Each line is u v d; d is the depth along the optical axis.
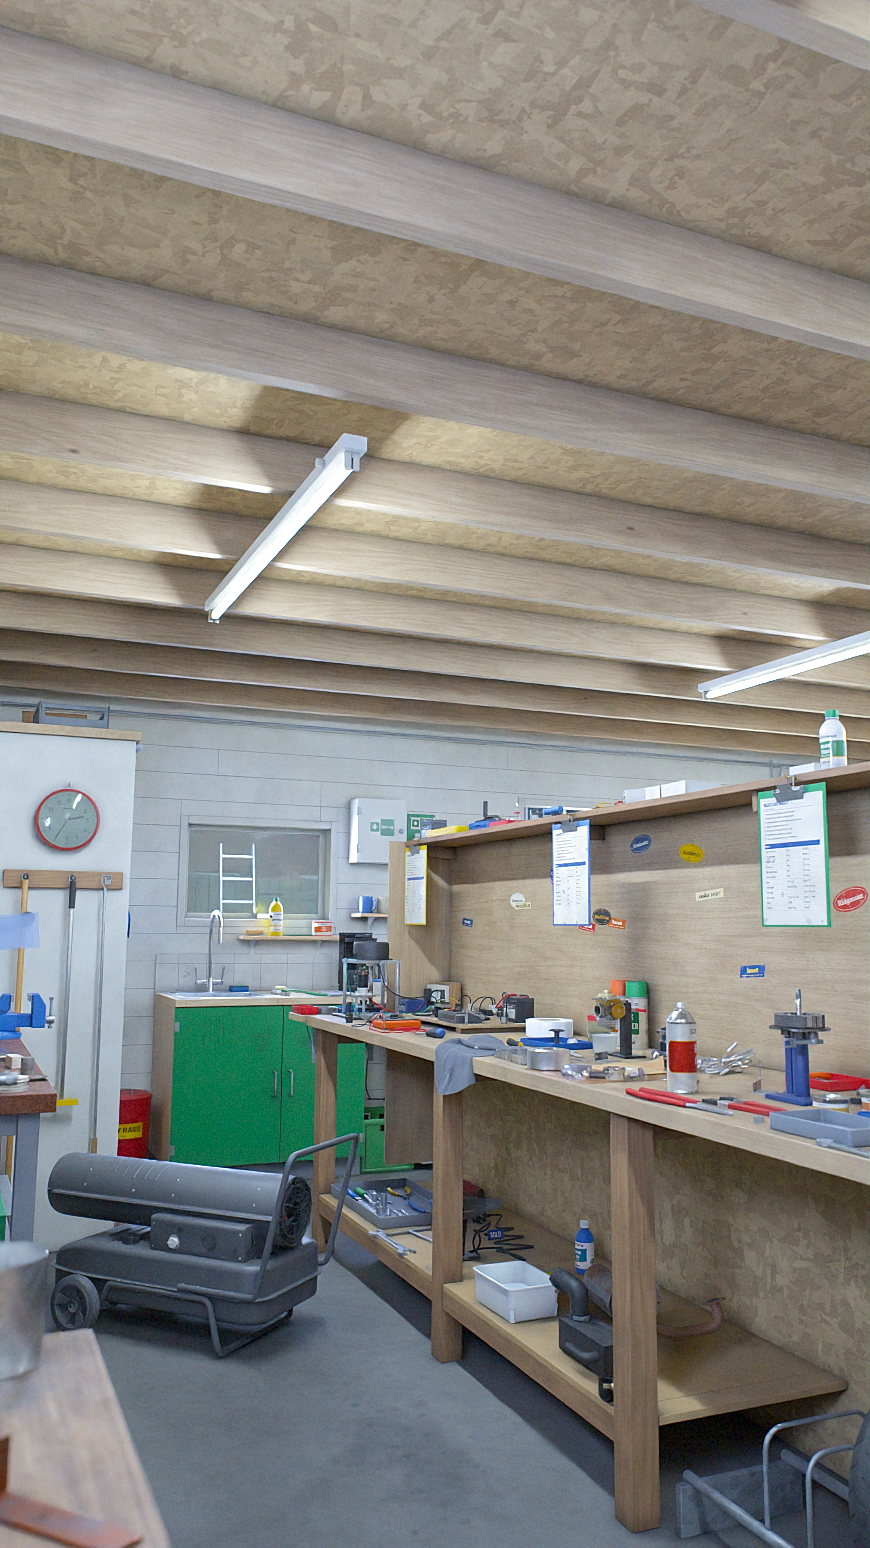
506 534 3.791
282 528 3.245
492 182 1.966
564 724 6.849
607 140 1.890
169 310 2.346
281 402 2.848
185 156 1.747
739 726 6.604
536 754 7.116
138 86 1.731
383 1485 2.584
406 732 6.785
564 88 1.773
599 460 3.184
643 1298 2.465
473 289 2.335
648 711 6.366
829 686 6.111
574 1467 2.678
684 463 2.854
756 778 7.771
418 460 3.195
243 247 2.198
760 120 1.839
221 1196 3.508
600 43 1.682
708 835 3.265
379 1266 4.244
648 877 3.530
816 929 2.838
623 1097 2.459
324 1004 6.378
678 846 3.395
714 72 1.737
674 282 2.098
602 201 2.048
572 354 2.596
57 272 2.264
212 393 2.804
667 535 3.537
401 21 1.645
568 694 6.174
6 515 3.350
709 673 5.808
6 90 1.649
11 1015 3.574
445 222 1.918
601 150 1.914
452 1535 2.374
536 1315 3.039
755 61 1.715
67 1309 3.532
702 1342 2.886
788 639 5.129
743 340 2.527
